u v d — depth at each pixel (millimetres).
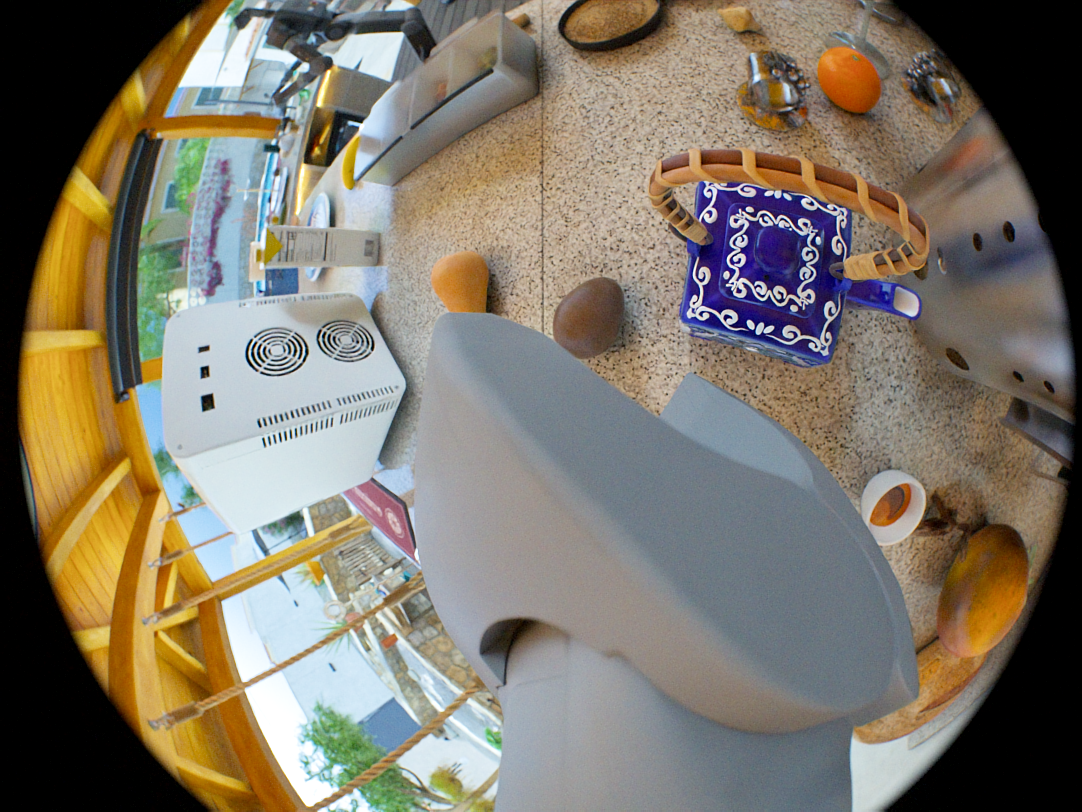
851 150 107
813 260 105
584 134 235
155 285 3578
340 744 1701
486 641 53
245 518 350
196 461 196
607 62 190
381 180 387
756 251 109
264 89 3389
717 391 93
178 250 4916
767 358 207
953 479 101
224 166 3816
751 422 79
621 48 175
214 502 261
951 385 101
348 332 471
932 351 109
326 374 381
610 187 241
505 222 314
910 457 136
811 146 129
